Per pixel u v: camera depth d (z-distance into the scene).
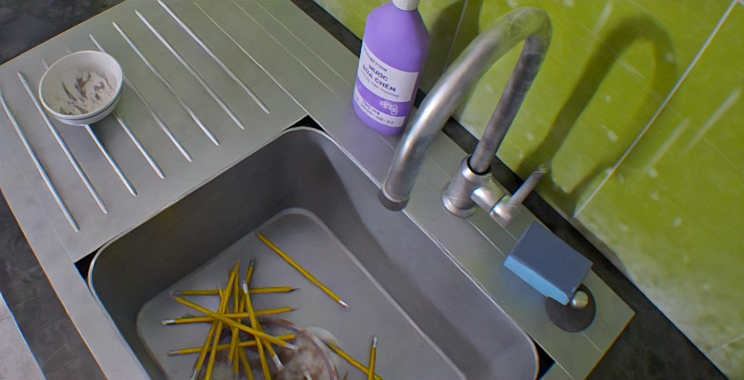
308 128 0.773
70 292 0.637
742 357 0.500
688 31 0.430
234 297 0.798
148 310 0.813
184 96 0.811
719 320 0.514
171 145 0.761
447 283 0.679
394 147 0.751
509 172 0.724
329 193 0.833
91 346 0.598
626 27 0.487
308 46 0.865
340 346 0.775
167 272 0.803
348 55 0.852
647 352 0.561
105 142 0.766
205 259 0.850
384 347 0.771
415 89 0.690
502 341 0.631
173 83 0.826
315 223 0.895
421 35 0.631
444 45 0.726
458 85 0.388
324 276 0.841
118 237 0.680
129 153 0.754
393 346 0.771
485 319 0.643
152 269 0.773
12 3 0.951
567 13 0.540
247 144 0.759
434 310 0.732
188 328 0.796
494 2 0.619
